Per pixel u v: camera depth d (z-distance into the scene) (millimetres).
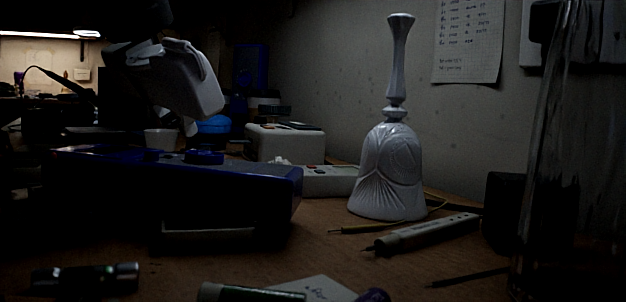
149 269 245
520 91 433
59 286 202
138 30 447
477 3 478
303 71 861
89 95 1187
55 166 301
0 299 162
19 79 2297
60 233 263
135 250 272
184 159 324
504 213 295
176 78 456
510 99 445
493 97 464
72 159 299
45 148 575
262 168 322
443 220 338
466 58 496
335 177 445
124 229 310
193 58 438
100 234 295
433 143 548
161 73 473
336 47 751
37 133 681
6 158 344
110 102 856
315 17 816
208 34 1482
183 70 441
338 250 295
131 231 307
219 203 294
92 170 298
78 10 2505
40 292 198
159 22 458
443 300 225
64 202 292
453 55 514
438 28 534
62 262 243
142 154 329
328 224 353
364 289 236
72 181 300
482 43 475
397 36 381
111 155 307
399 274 258
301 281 239
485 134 475
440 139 537
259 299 189
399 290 236
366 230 339
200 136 934
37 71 2442
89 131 701
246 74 870
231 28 1262
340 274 255
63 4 2459
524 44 418
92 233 280
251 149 587
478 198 484
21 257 244
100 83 846
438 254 295
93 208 356
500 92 456
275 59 982
